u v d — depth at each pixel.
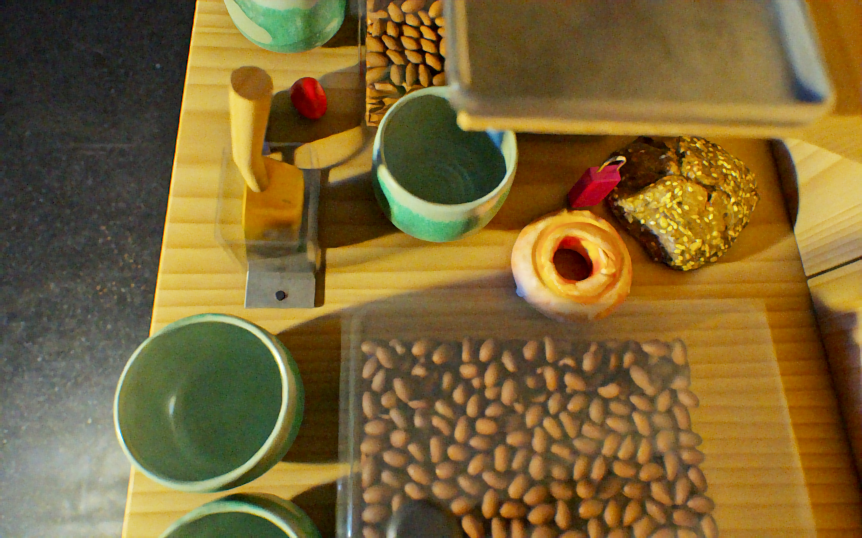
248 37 0.438
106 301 1.185
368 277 0.411
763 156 0.471
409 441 0.309
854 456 0.391
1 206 1.237
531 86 0.171
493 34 0.177
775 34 0.185
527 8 0.181
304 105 0.430
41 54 1.373
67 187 1.263
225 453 0.352
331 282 0.408
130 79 1.368
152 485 0.355
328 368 0.387
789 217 0.454
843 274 0.401
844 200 0.401
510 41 0.176
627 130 0.190
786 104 0.165
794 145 0.448
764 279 0.434
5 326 1.153
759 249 0.442
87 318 1.171
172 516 0.350
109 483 1.071
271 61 0.467
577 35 0.179
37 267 1.198
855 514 0.381
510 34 0.177
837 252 0.406
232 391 0.366
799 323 0.424
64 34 1.397
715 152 0.424
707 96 0.175
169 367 0.352
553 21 0.180
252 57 0.467
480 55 0.174
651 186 0.420
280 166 0.342
